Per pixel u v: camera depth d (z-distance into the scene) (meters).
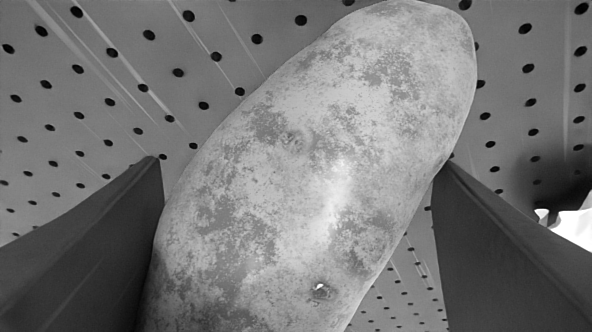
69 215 0.068
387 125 0.073
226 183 0.076
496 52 0.219
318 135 0.072
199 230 0.075
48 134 0.271
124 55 0.227
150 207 0.088
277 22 0.210
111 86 0.242
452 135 0.080
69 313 0.060
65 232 0.063
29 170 0.297
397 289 0.408
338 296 0.075
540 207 0.311
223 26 0.213
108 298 0.071
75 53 0.227
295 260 0.071
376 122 0.073
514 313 0.062
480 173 0.286
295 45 0.219
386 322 0.463
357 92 0.074
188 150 0.278
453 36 0.081
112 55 0.229
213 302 0.072
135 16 0.210
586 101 0.240
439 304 0.428
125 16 0.210
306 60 0.080
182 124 0.261
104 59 0.229
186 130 0.265
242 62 0.228
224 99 0.246
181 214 0.078
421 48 0.077
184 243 0.075
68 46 0.224
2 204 0.326
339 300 0.075
